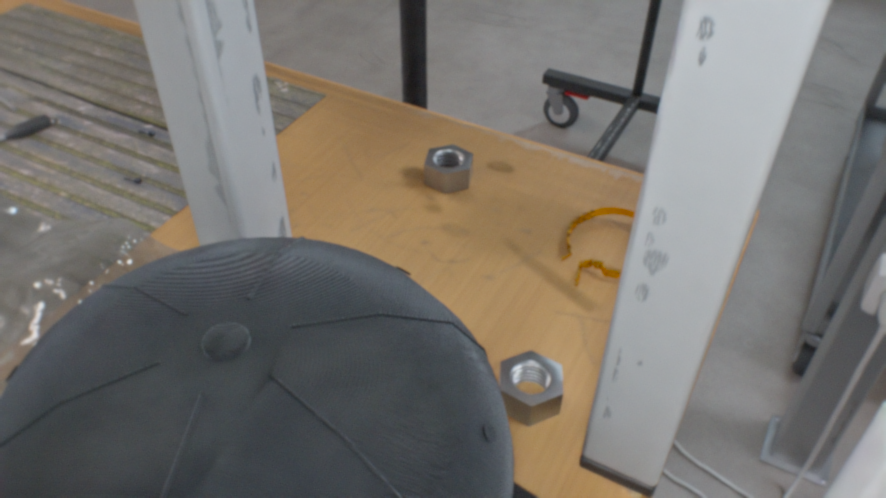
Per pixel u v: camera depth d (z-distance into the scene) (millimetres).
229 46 320
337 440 220
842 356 1138
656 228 251
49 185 505
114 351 243
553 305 428
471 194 503
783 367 1486
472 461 240
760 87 207
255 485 209
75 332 257
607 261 455
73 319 269
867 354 1042
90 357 243
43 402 235
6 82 603
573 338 410
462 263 453
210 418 221
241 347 237
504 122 2126
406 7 763
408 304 273
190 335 244
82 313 270
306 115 572
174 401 225
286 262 277
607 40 2492
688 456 1330
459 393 249
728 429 1380
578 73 2331
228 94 329
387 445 225
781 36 196
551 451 358
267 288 262
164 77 329
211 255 285
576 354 402
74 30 669
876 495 215
